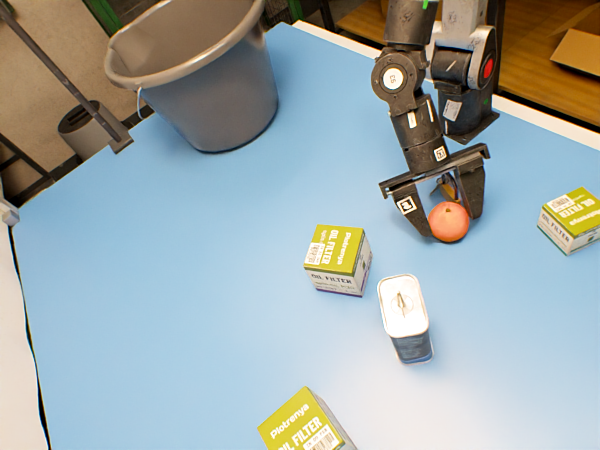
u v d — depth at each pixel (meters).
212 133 0.817
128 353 0.661
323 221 0.687
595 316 0.472
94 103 2.073
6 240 0.957
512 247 0.553
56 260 0.864
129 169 0.976
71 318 0.750
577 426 0.419
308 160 0.787
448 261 0.571
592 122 1.317
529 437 0.427
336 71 0.930
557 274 0.513
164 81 0.671
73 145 2.037
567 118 1.550
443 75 0.619
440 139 0.516
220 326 0.633
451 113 0.661
